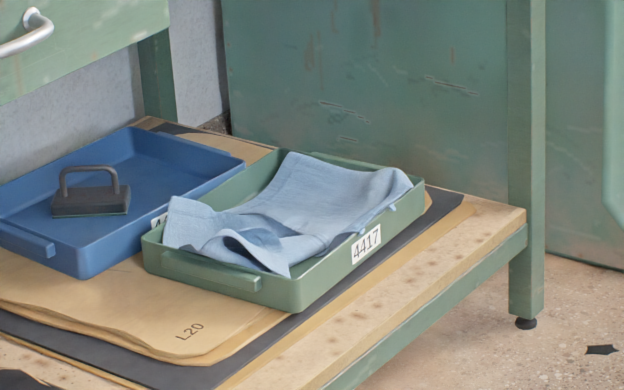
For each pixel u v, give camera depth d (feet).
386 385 7.054
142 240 6.573
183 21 8.826
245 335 6.165
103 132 8.481
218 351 6.067
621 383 6.918
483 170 8.113
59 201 7.166
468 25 7.819
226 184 7.044
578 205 7.819
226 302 6.371
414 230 6.924
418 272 6.623
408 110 8.273
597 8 7.311
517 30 6.762
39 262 6.780
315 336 6.201
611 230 7.749
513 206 7.131
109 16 4.566
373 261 6.686
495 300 7.685
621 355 7.132
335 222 6.771
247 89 8.952
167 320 6.269
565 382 6.963
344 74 8.455
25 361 6.174
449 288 6.644
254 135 9.059
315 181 7.156
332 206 6.948
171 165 7.609
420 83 8.153
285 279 6.174
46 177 7.378
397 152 8.433
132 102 8.622
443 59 7.999
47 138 8.136
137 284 6.564
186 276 6.499
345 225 6.731
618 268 7.811
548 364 7.112
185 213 6.797
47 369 6.107
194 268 6.374
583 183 7.748
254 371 5.977
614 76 7.450
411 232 6.908
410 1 7.988
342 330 6.228
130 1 4.626
